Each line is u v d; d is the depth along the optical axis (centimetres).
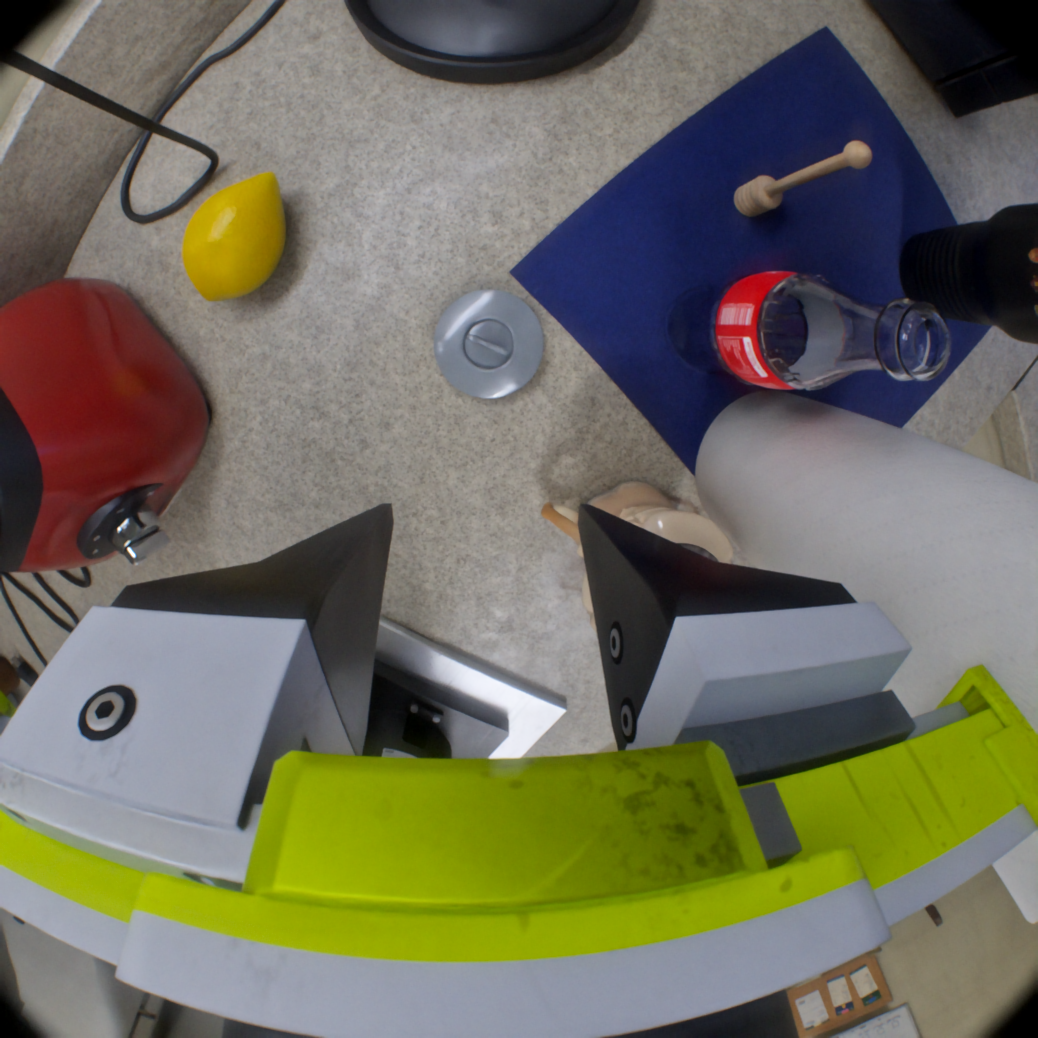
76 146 14.5
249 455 28.2
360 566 8.3
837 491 15.3
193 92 17.6
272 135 19.8
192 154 19.6
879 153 19.2
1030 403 25.8
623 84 19.1
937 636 9.6
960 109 14.9
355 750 7.3
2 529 14.3
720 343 18.0
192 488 29.1
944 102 16.4
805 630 5.6
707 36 17.2
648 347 25.6
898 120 17.8
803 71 17.3
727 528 25.3
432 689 34.6
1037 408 25.9
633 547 8.6
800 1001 137.7
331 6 16.0
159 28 12.1
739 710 5.4
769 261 23.1
